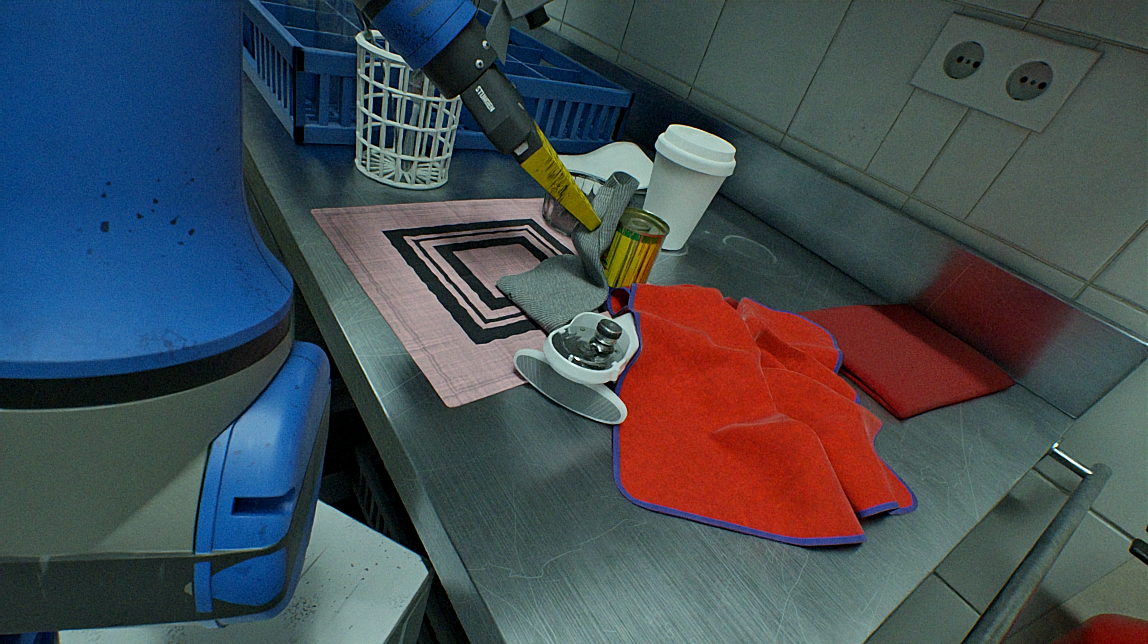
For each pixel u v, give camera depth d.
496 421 0.355
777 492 0.359
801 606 0.305
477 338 0.417
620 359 0.372
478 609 0.266
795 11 0.767
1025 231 0.605
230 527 0.140
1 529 0.123
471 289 0.468
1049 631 0.644
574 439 0.361
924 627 0.754
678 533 0.323
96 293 0.115
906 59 0.670
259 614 0.155
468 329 0.423
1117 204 0.545
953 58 0.641
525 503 0.311
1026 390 0.607
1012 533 0.657
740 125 0.862
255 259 0.148
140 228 0.118
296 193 0.522
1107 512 0.586
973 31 0.609
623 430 0.377
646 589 0.288
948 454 0.465
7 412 0.111
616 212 0.476
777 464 0.364
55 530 0.126
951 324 0.657
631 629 0.269
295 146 0.604
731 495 0.356
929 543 0.372
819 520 0.341
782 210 0.806
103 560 0.131
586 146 0.859
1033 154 0.590
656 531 0.320
